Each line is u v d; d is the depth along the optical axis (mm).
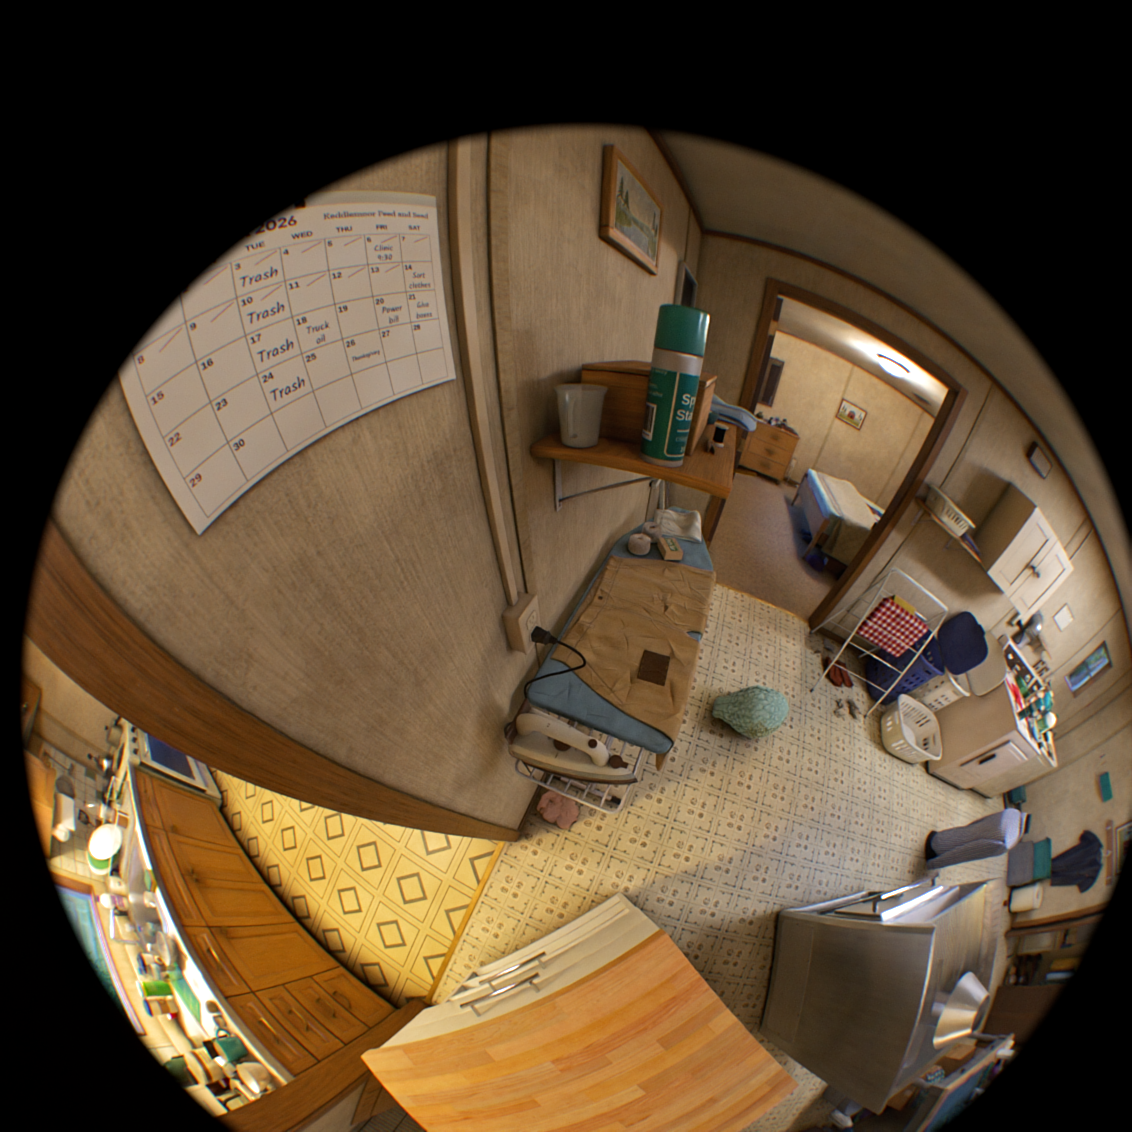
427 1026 407
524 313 205
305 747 224
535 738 607
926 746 1447
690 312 165
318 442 132
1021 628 696
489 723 670
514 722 582
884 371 1125
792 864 1267
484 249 90
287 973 531
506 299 166
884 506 2924
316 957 763
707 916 1171
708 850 1330
